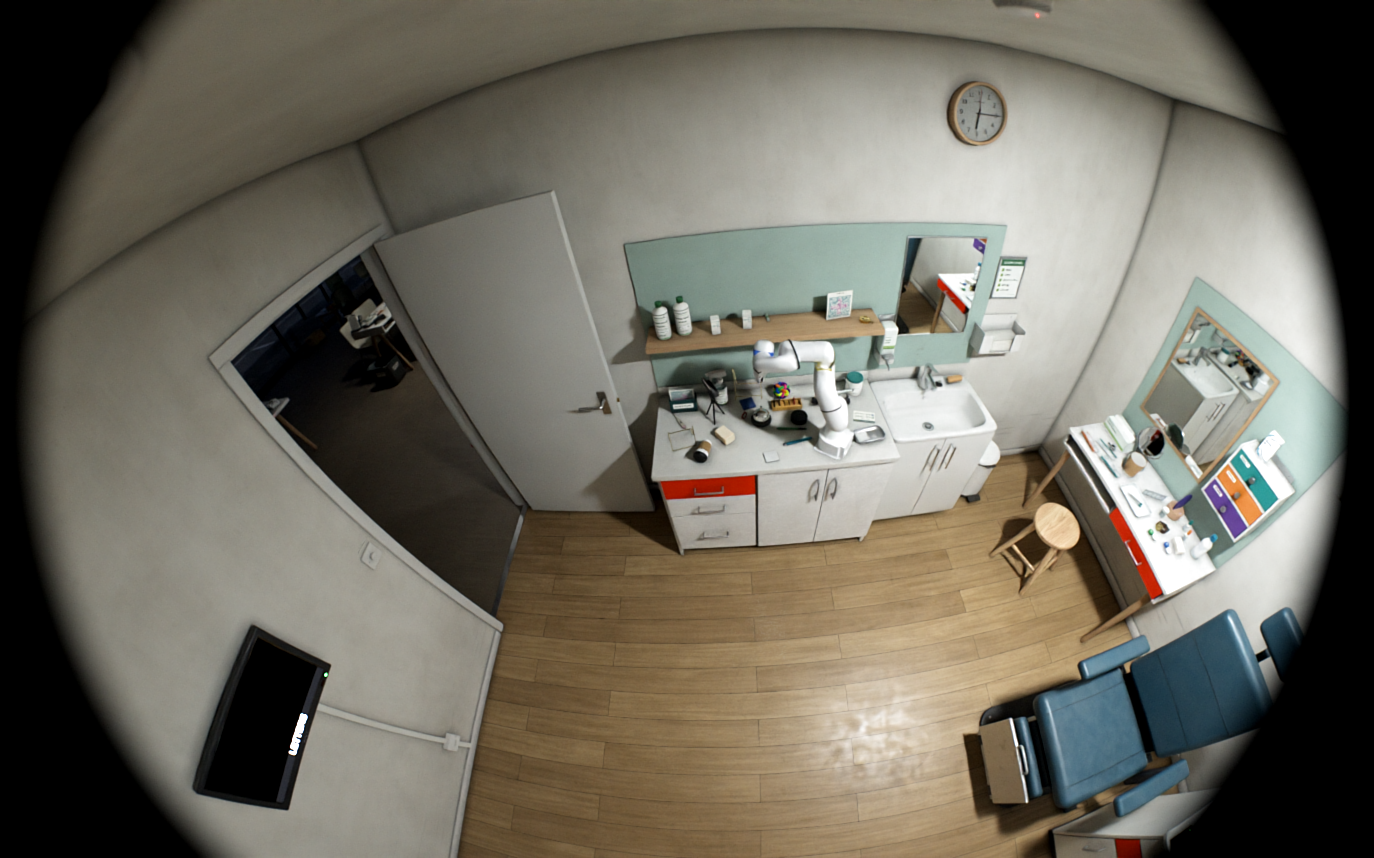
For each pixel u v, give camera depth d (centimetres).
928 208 145.5
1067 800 69.3
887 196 144.5
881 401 197.5
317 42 26.8
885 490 206.4
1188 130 80.2
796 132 131.2
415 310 169.7
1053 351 187.8
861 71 112.5
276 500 96.4
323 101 50.8
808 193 147.3
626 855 120.2
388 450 354.8
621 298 184.0
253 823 45.4
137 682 35.3
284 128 52.9
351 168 127.3
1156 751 62.3
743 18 85.1
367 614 125.2
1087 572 172.7
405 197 147.6
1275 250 55.5
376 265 157.5
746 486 187.7
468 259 151.6
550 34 69.6
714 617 209.8
